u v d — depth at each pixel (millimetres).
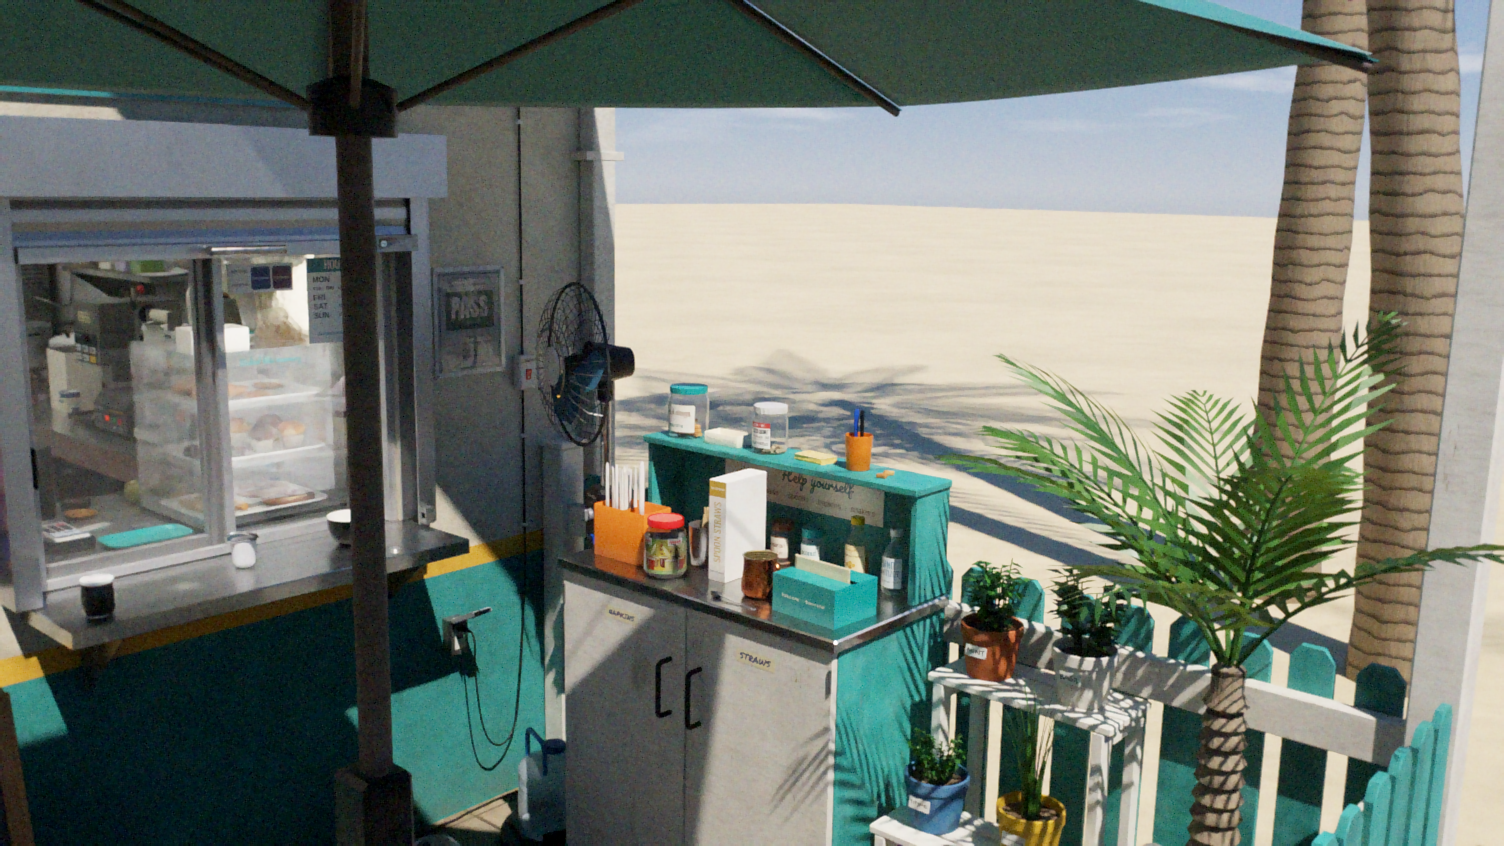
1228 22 929
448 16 1924
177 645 3098
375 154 3131
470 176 3553
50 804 2921
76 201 2728
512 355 3746
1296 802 2561
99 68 1925
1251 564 2131
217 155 2838
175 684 3107
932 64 1753
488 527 3764
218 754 3216
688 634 2928
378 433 1430
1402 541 4780
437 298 3520
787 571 2816
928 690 2957
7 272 2630
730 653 2848
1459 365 2214
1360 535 4949
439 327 3537
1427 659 2307
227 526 3181
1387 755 2398
